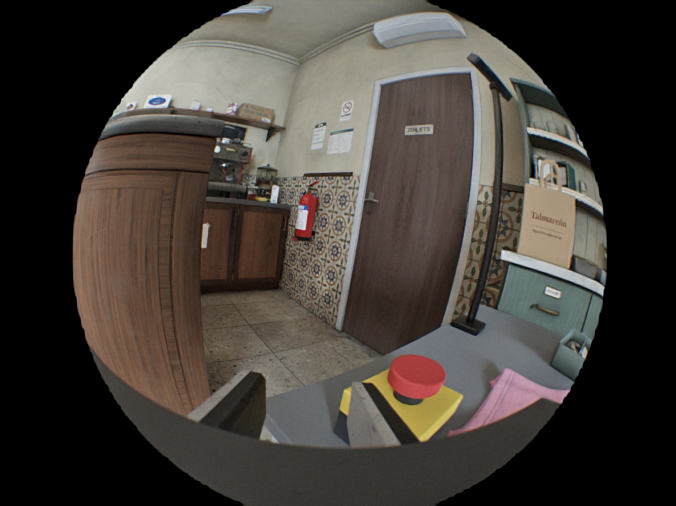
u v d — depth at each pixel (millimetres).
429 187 1399
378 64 1618
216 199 1972
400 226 1565
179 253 462
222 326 1652
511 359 301
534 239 620
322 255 2131
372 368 277
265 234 2388
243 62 2140
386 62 1553
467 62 1038
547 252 578
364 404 60
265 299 2337
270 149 2780
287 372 1314
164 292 460
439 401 148
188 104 1939
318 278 2171
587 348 210
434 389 135
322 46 2133
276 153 2846
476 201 1163
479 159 1127
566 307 480
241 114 2243
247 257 2316
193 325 511
